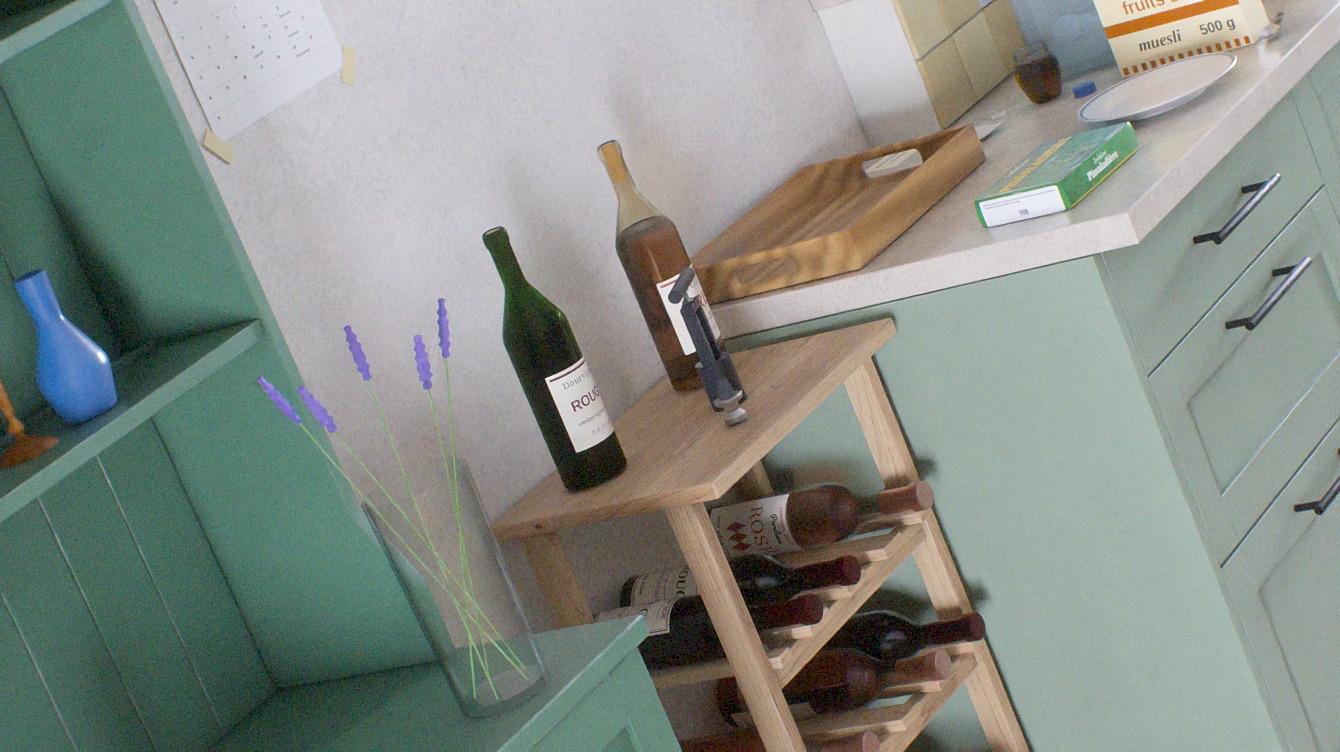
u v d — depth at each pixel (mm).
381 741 3387
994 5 4931
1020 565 4276
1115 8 4614
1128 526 4183
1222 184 4353
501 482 4071
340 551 3554
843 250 4238
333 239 3914
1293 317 4461
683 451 3997
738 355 4297
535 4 4288
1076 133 4463
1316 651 4345
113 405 3349
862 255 4240
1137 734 4296
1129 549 4195
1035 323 4131
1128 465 4149
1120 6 4609
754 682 3934
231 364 3522
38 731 3397
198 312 3515
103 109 3466
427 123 4081
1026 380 4168
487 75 4187
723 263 4326
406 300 3994
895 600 4384
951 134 4521
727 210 4535
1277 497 4322
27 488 3194
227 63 3825
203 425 3572
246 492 3582
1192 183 4157
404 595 3538
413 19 4096
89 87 3463
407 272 4005
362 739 3415
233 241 3465
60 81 3477
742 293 4331
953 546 4311
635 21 4448
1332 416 4481
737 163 4572
